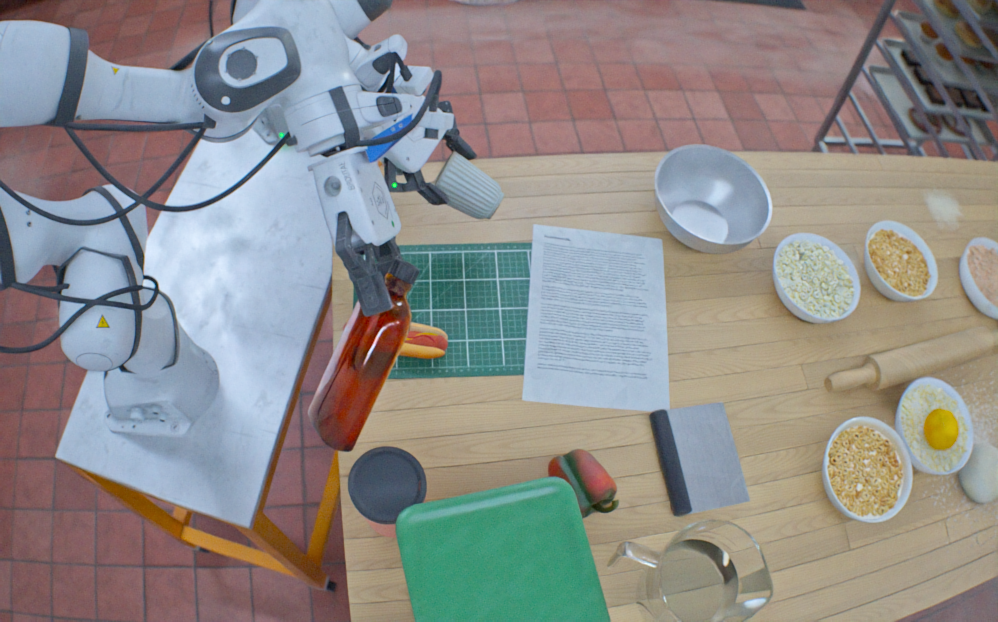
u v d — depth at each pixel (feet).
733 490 3.061
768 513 3.026
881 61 9.580
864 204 4.007
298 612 5.342
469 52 8.676
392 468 2.615
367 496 2.554
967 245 3.941
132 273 2.567
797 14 9.893
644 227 3.762
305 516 5.763
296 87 2.242
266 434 3.495
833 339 3.505
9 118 1.782
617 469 3.099
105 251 2.505
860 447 3.028
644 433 3.191
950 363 3.329
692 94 8.607
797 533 2.981
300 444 6.071
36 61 1.727
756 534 2.974
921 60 5.652
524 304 3.468
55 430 5.871
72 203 2.466
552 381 3.281
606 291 3.545
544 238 3.667
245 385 3.616
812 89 8.954
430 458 3.070
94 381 3.540
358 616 2.704
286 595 5.402
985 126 6.475
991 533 2.980
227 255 4.002
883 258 3.593
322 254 4.046
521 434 3.154
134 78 2.236
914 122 6.346
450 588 2.222
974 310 3.685
